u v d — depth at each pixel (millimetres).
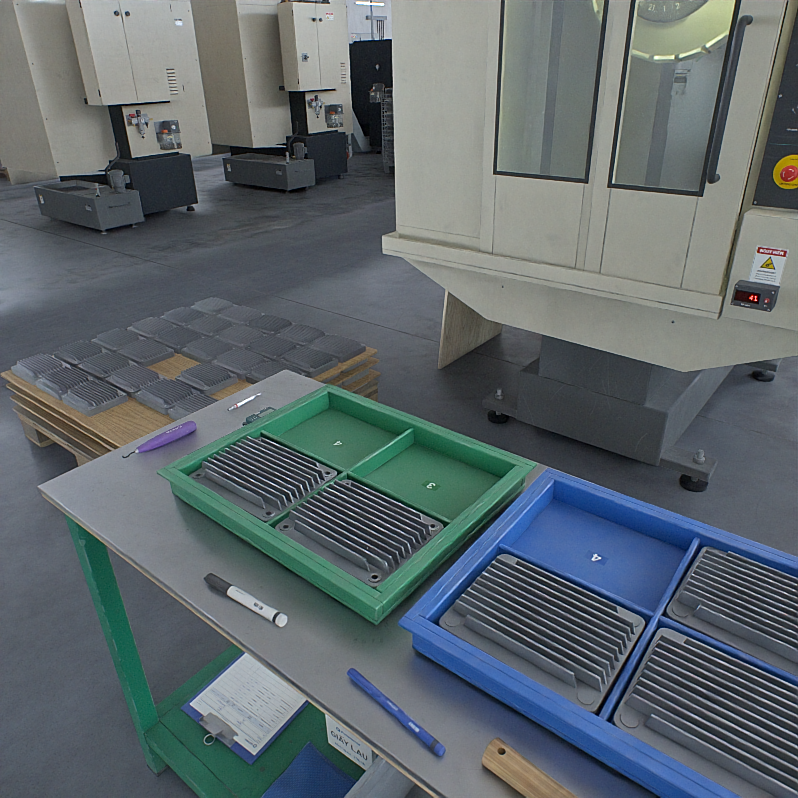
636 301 1937
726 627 751
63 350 2769
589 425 2508
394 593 802
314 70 7409
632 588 853
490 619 753
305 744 1360
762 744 614
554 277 2077
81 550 1160
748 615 753
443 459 1134
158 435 1213
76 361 2691
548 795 607
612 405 2412
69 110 6031
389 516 937
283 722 1402
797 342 1785
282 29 7144
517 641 737
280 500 983
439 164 2287
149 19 5794
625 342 2103
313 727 1394
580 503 994
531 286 2242
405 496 1042
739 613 760
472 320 3420
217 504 969
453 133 2206
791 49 1532
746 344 1871
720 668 696
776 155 1630
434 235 2418
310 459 1062
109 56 5614
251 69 7434
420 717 707
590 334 2171
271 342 2794
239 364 2590
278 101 7852
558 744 676
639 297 1927
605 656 709
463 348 3456
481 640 748
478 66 2059
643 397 2321
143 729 1389
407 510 944
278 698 1454
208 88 7850
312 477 1034
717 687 666
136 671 1327
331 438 1205
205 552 951
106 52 5586
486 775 648
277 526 940
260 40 7420
